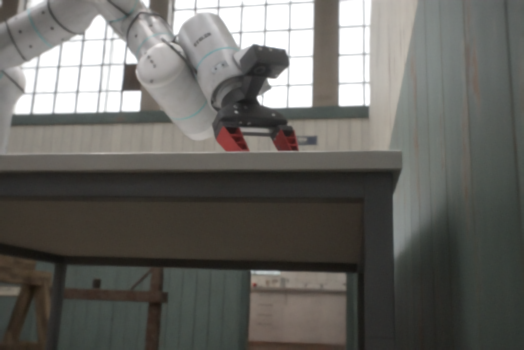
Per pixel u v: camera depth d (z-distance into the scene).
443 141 0.678
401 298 1.316
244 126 0.935
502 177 0.406
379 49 2.497
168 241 1.403
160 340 5.465
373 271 0.608
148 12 1.272
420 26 0.918
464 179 0.548
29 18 1.323
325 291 7.903
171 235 1.281
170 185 0.673
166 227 1.154
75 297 4.234
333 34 9.472
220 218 1.008
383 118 2.144
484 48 0.463
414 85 1.012
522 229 0.358
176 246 1.512
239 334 5.336
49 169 0.696
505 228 0.398
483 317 0.467
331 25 9.517
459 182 0.574
